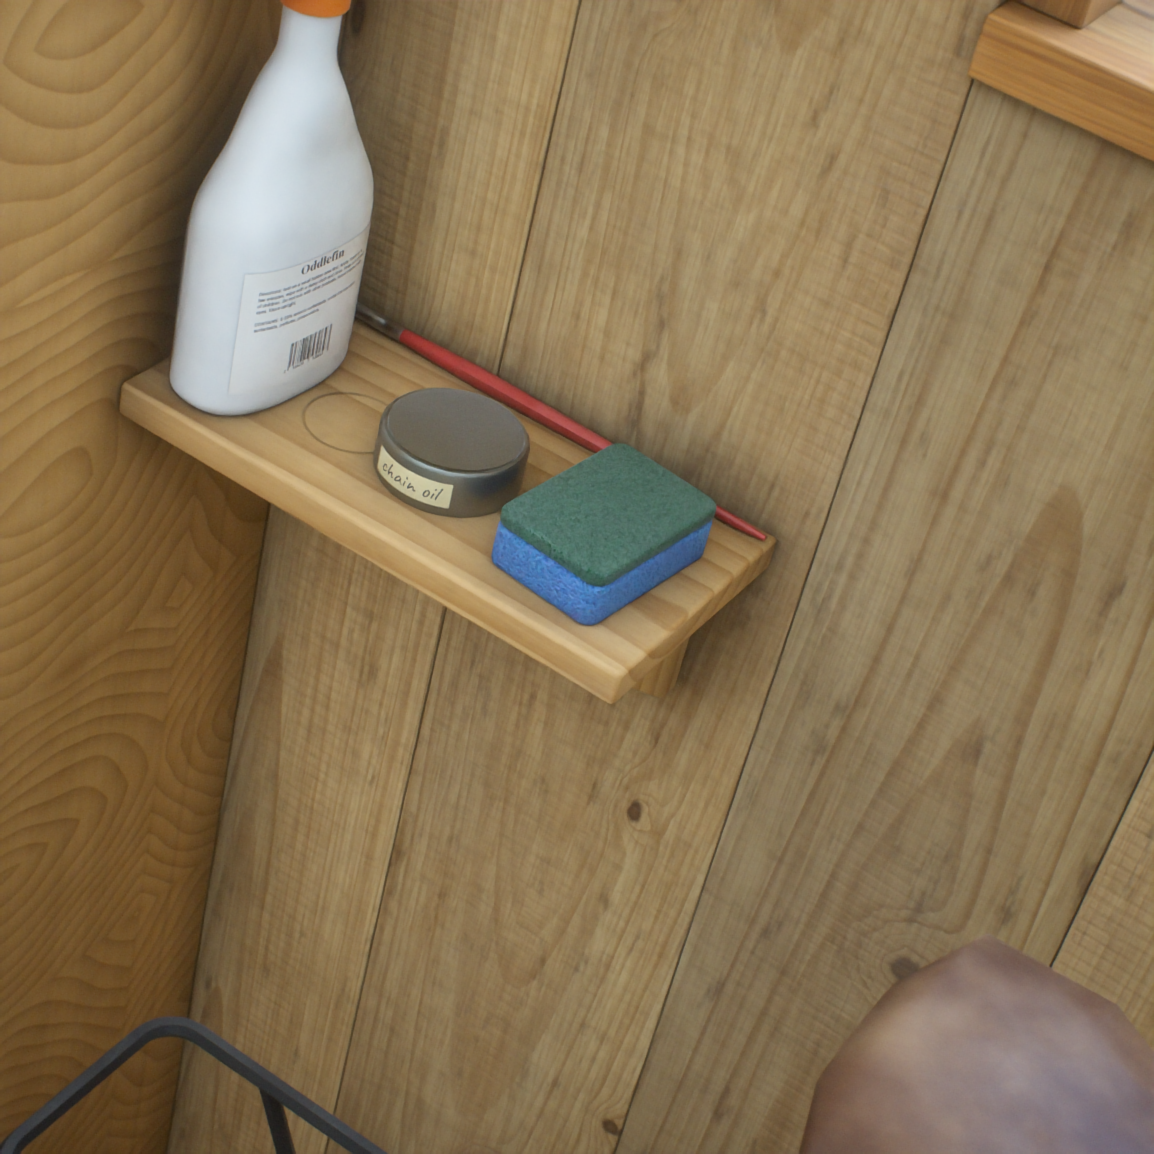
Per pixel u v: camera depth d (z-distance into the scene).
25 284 1.111
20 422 1.162
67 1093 1.105
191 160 1.176
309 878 1.554
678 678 1.307
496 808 1.430
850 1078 0.798
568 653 1.129
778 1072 1.397
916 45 1.069
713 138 1.147
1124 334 1.075
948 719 1.220
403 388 1.261
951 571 1.180
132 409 1.220
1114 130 1.023
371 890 1.526
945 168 1.088
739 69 1.123
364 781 1.484
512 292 1.254
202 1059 1.707
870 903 1.302
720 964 1.385
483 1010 1.517
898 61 1.077
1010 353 1.110
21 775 1.328
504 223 1.237
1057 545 1.141
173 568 1.359
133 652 1.367
